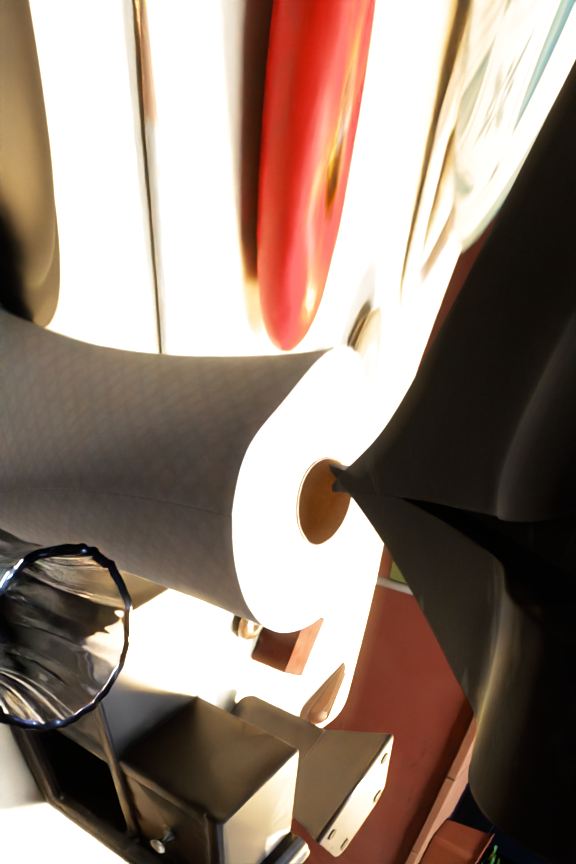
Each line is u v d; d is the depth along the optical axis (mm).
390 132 423
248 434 151
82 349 209
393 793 1611
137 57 290
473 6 429
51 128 268
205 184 320
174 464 171
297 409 153
